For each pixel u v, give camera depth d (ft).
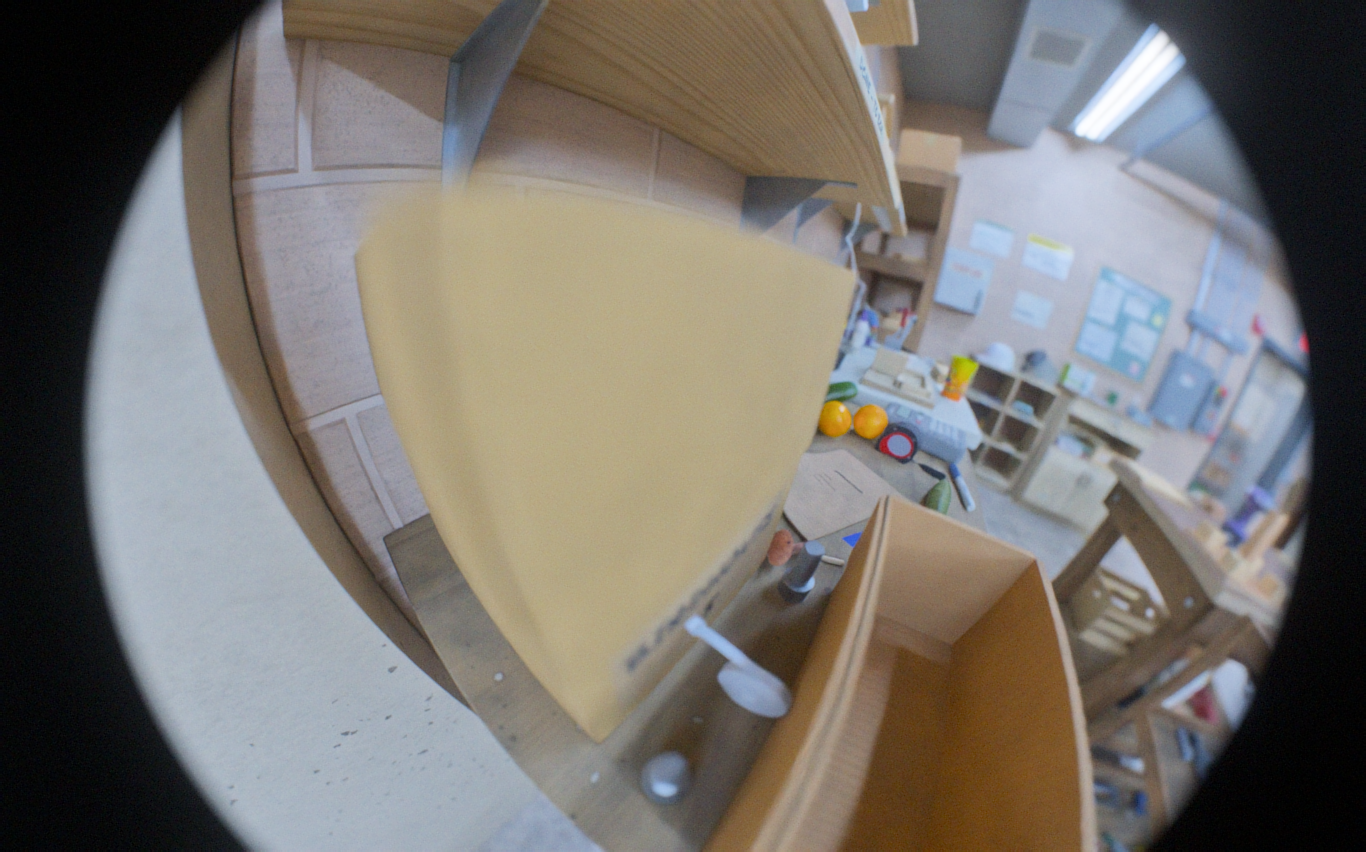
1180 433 3.696
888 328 4.755
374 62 0.347
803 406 0.632
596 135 0.992
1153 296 3.480
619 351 0.206
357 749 0.534
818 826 0.401
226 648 0.250
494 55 0.431
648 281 0.200
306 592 0.431
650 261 0.194
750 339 0.344
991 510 6.109
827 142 1.076
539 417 0.175
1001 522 5.736
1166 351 3.601
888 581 0.840
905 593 0.820
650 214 0.177
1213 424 2.844
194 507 0.218
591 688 0.400
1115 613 2.246
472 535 0.189
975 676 0.578
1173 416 3.623
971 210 5.650
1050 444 5.395
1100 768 1.208
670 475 0.319
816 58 0.539
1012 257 5.490
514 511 0.183
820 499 1.390
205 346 0.206
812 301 0.458
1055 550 4.917
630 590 0.344
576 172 1.016
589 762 0.503
